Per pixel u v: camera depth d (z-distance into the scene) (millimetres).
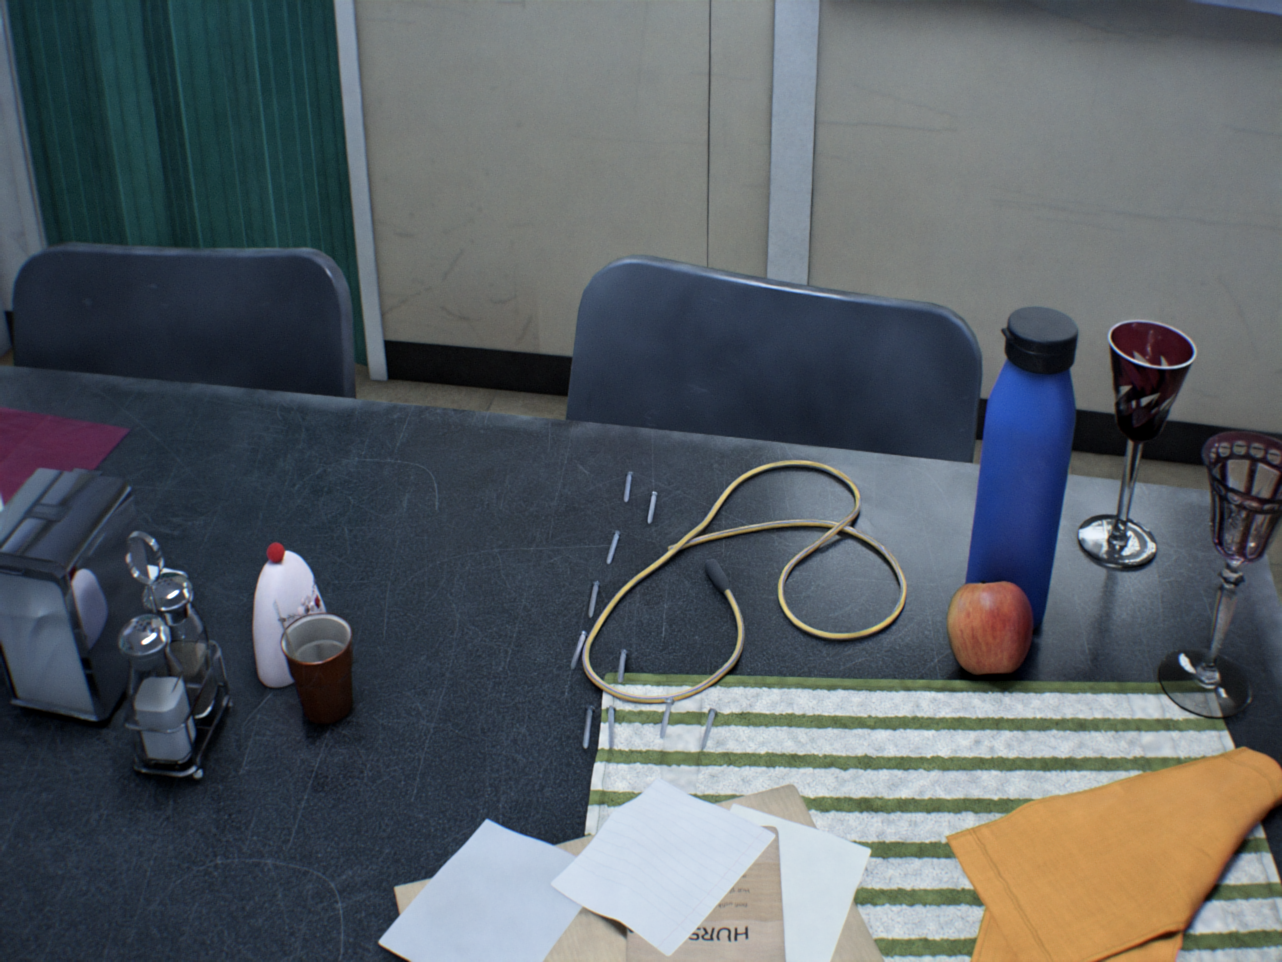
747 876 941
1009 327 1047
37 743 1046
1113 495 1316
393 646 1147
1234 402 2669
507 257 2814
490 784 1026
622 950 897
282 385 1574
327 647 1088
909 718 1074
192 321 1579
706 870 945
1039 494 1083
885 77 2493
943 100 2493
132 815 990
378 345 2955
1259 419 2676
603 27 2542
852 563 1235
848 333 1481
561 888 938
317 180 2855
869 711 1081
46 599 1003
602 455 1369
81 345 1591
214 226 2929
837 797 1010
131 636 961
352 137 2726
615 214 2726
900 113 2521
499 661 1133
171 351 1593
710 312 1512
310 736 1062
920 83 2486
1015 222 2581
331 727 1070
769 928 906
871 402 1488
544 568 1229
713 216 2691
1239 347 2611
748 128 2590
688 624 1170
